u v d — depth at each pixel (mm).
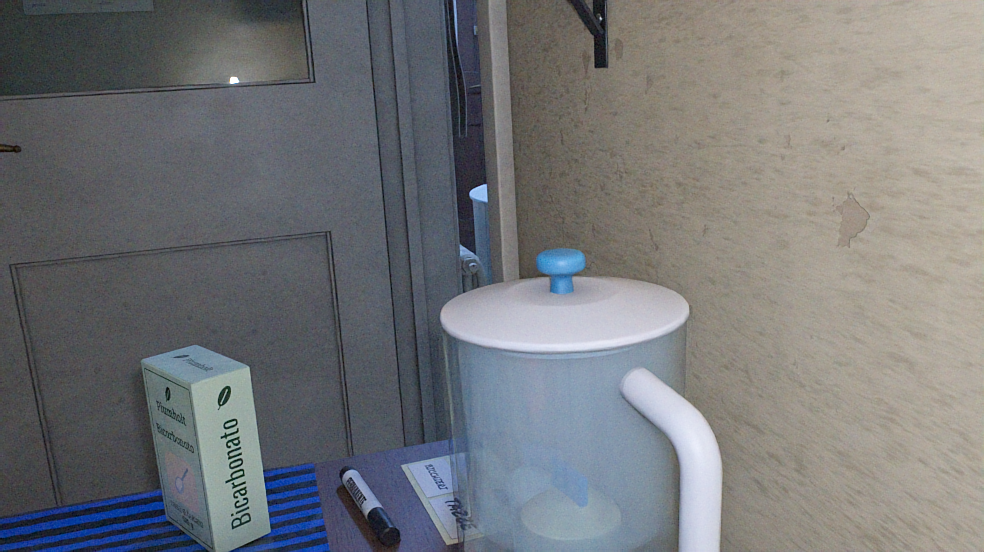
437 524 719
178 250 1674
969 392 358
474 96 5054
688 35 540
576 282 465
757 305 502
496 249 956
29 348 1633
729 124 508
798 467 482
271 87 1655
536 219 868
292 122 1681
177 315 1707
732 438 548
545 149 817
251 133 1663
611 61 653
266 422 1807
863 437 426
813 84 430
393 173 1807
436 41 1774
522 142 881
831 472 454
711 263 547
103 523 751
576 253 439
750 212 498
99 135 1586
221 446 675
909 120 372
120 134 1595
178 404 676
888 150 386
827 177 428
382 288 1806
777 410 496
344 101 1701
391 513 743
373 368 1839
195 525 704
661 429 374
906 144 375
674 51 560
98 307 1660
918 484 393
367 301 1803
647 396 380
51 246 1602
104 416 1707
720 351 549
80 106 1566
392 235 1835
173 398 681
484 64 914
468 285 2165
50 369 1659
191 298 1707
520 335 399
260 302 1749
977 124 338
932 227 367
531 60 825
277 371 1790
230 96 1637
